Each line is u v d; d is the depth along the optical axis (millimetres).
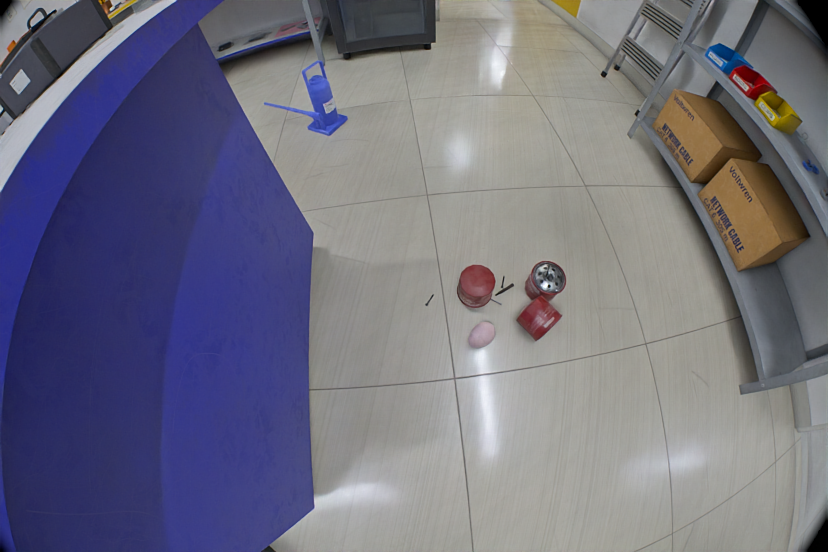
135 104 221
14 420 86
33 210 83
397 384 745
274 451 469
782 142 382
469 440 673
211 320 366
